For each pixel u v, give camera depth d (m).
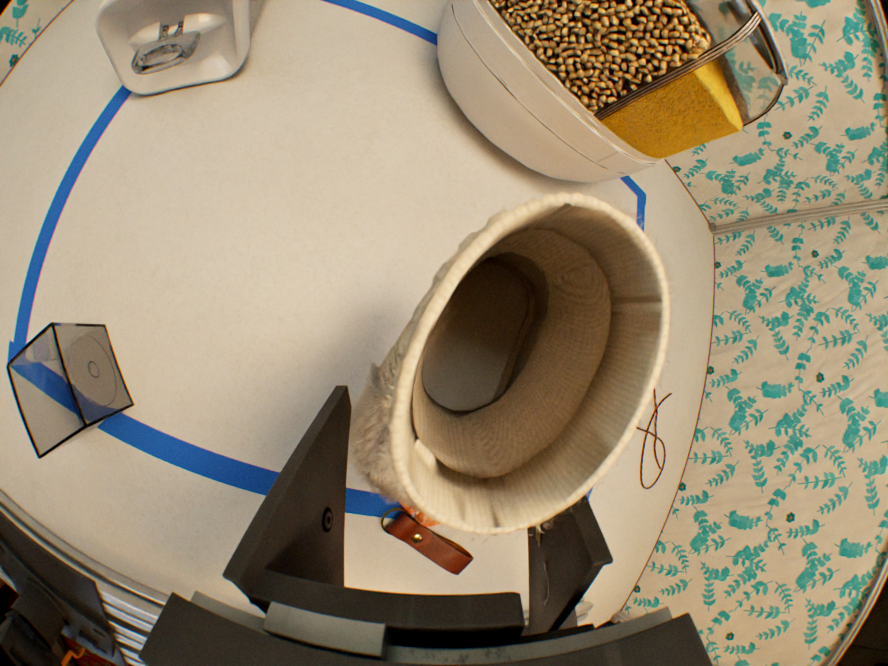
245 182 0.211
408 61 0.272
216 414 0.203
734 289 0.566
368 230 0.260
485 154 0.314
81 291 0.139
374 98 0.258
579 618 0.354
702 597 0.352
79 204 0.128
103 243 0.149
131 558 0.138
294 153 0.228
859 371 0.229
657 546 0.520
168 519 0.170
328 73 0.235
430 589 0.282
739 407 0.484
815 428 0.300
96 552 0.114
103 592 0.086
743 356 0.509
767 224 0.484
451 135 0.296
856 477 0.172
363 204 0.258
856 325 0.249
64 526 0.096
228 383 0.209
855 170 0.181
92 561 0.105
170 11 0.082
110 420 0.152
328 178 0.243
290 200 0.230
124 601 0.099
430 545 0.263
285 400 0.230
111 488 0.143
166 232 0.181
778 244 0.457
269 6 0.191
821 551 0.174
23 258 0.090
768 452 0.384
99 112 0.119
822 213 0.325
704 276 0.589
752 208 0.491
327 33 0.228
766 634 0.168
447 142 0.293
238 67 0.177
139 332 0.171
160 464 0.174
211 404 0.201
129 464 0.158
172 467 0.179
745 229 0.548
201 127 0.185
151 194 0.170
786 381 0.393
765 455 0.388
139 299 0.171
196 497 0.187
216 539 0.190
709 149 0.428
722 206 0.550
